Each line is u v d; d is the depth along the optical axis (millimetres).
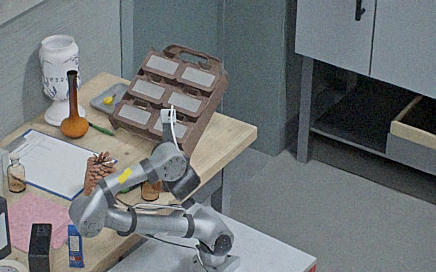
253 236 2874
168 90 3190
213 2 4651
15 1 3074
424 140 4419
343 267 4222
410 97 4961
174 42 4474
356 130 4713
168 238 2859
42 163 3082
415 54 4238
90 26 3419
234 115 4900
